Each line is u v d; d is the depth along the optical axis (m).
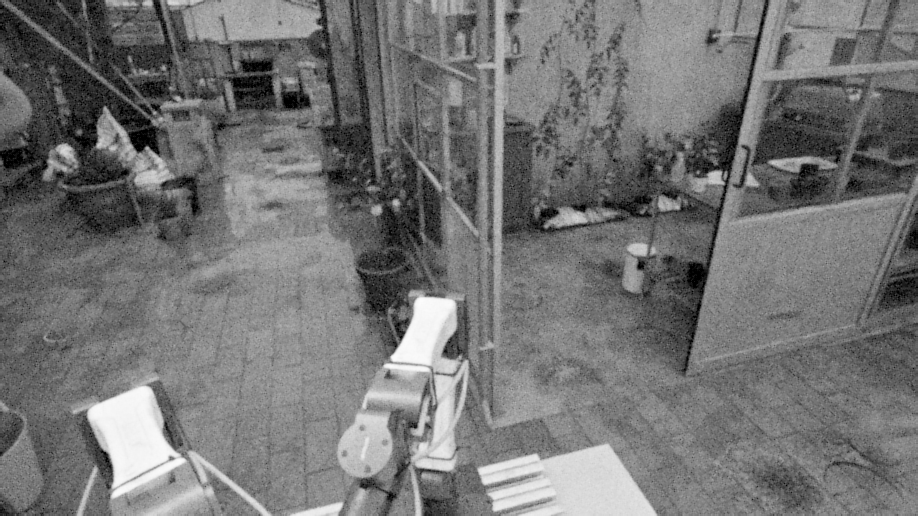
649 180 4.640
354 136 4.953
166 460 0.497
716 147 4.700
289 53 9.051
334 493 1.993
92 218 4.208
